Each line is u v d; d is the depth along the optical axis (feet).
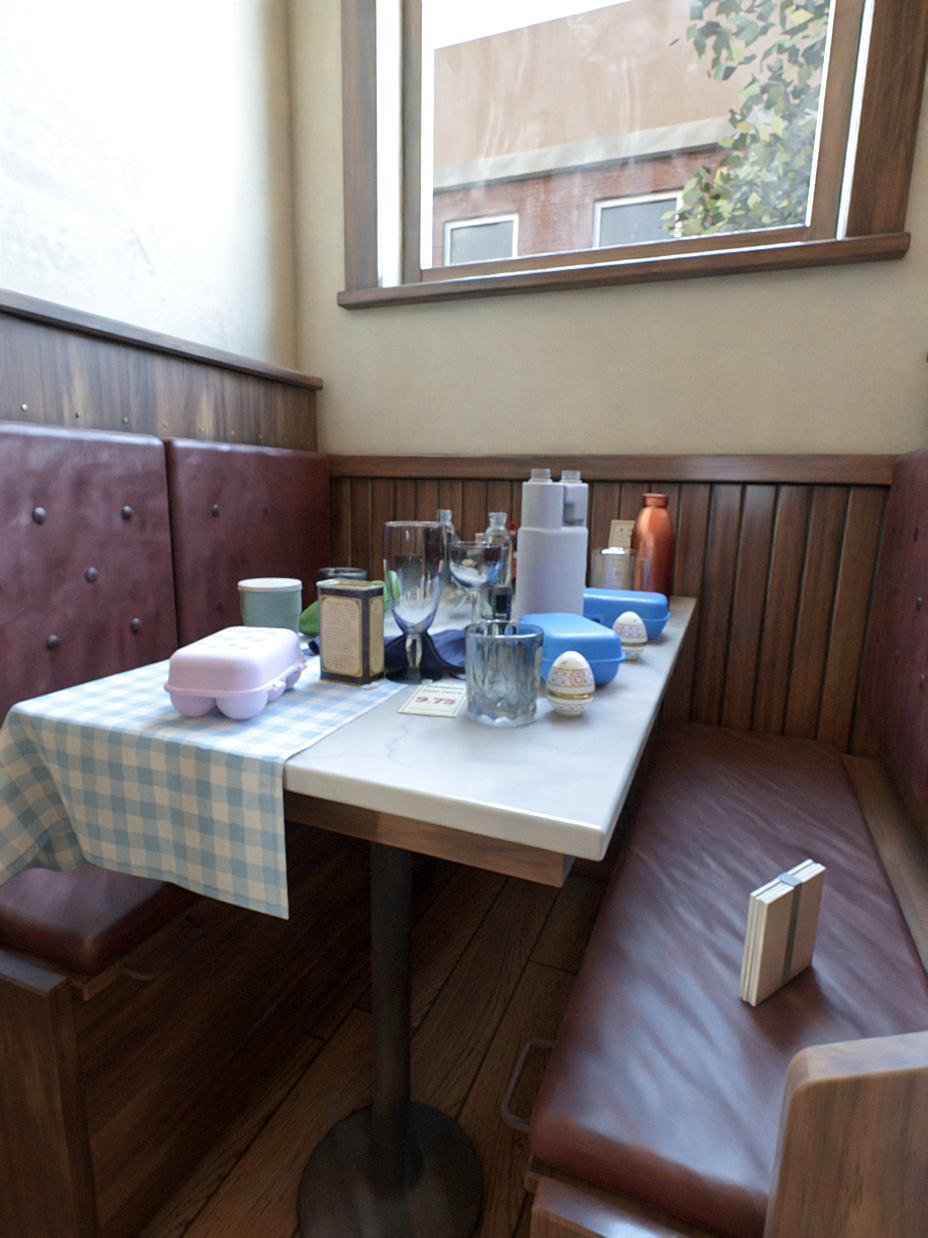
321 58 5.171
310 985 3.861
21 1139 2.504
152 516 3.927
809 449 4.385
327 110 5.227
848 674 4.524
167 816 1.959
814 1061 1.348
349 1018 4.012
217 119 4.653
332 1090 3.531
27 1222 2.601
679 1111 1.770
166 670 2.605
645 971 2.286
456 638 2.876
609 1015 2.090
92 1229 2.555
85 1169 2.497
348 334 5.503
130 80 4.001
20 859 2.172
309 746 1.885
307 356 5.686
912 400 4.125
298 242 5.527
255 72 4.947
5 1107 2.507
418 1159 3.030
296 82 5.284
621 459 4.782
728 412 4.528
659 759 4.114
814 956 2.380
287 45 5.238
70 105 3.676
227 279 4.883
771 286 4.302
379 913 2.674
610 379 4.781
